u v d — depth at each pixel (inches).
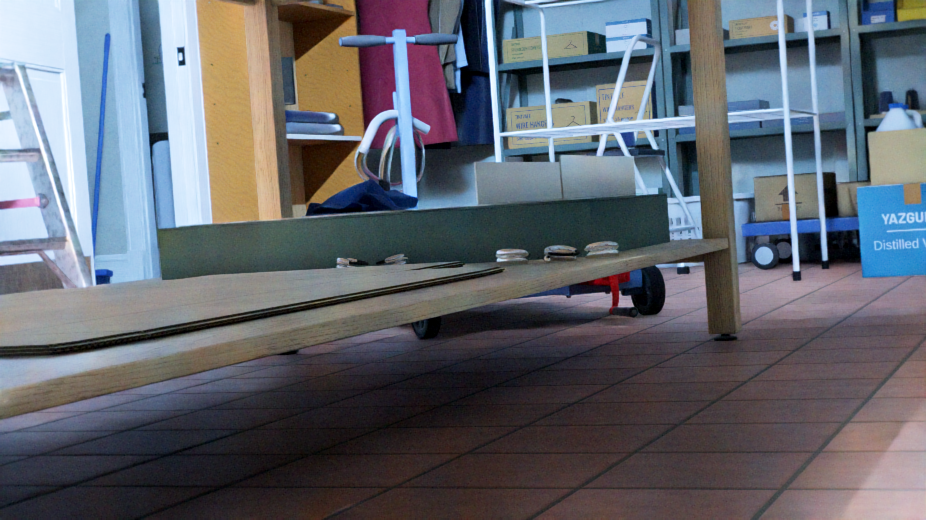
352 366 118.85
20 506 67.35
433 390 99.53
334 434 82.71
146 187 302.07
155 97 349.36
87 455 81.63
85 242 212.64
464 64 295.93
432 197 325.41
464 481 65.88
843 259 226.73
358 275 86.23
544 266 89.35
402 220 103.89
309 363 123.71
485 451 73.49
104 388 43.35
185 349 47.65
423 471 69.23
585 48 295.23
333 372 115.49
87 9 303.45
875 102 290.48
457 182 323.09
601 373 102.48
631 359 109.86
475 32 305.38
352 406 94.21
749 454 67.62
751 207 236.85
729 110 285.38
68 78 210.53
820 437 70.79
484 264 98.57
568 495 61.39
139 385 44.95
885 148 192.13
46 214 163.74
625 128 205.09
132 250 302.27
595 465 67.56
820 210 204.60
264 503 64.02
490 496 62.09
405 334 145.87
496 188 105.92
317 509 61.90
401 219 103.92
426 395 97.12
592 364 108.37
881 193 180.23
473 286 72.81
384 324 60.50
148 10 348.70
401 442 78.20
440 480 66.53
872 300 147.81
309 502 63.54
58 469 77.19
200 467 74.67
